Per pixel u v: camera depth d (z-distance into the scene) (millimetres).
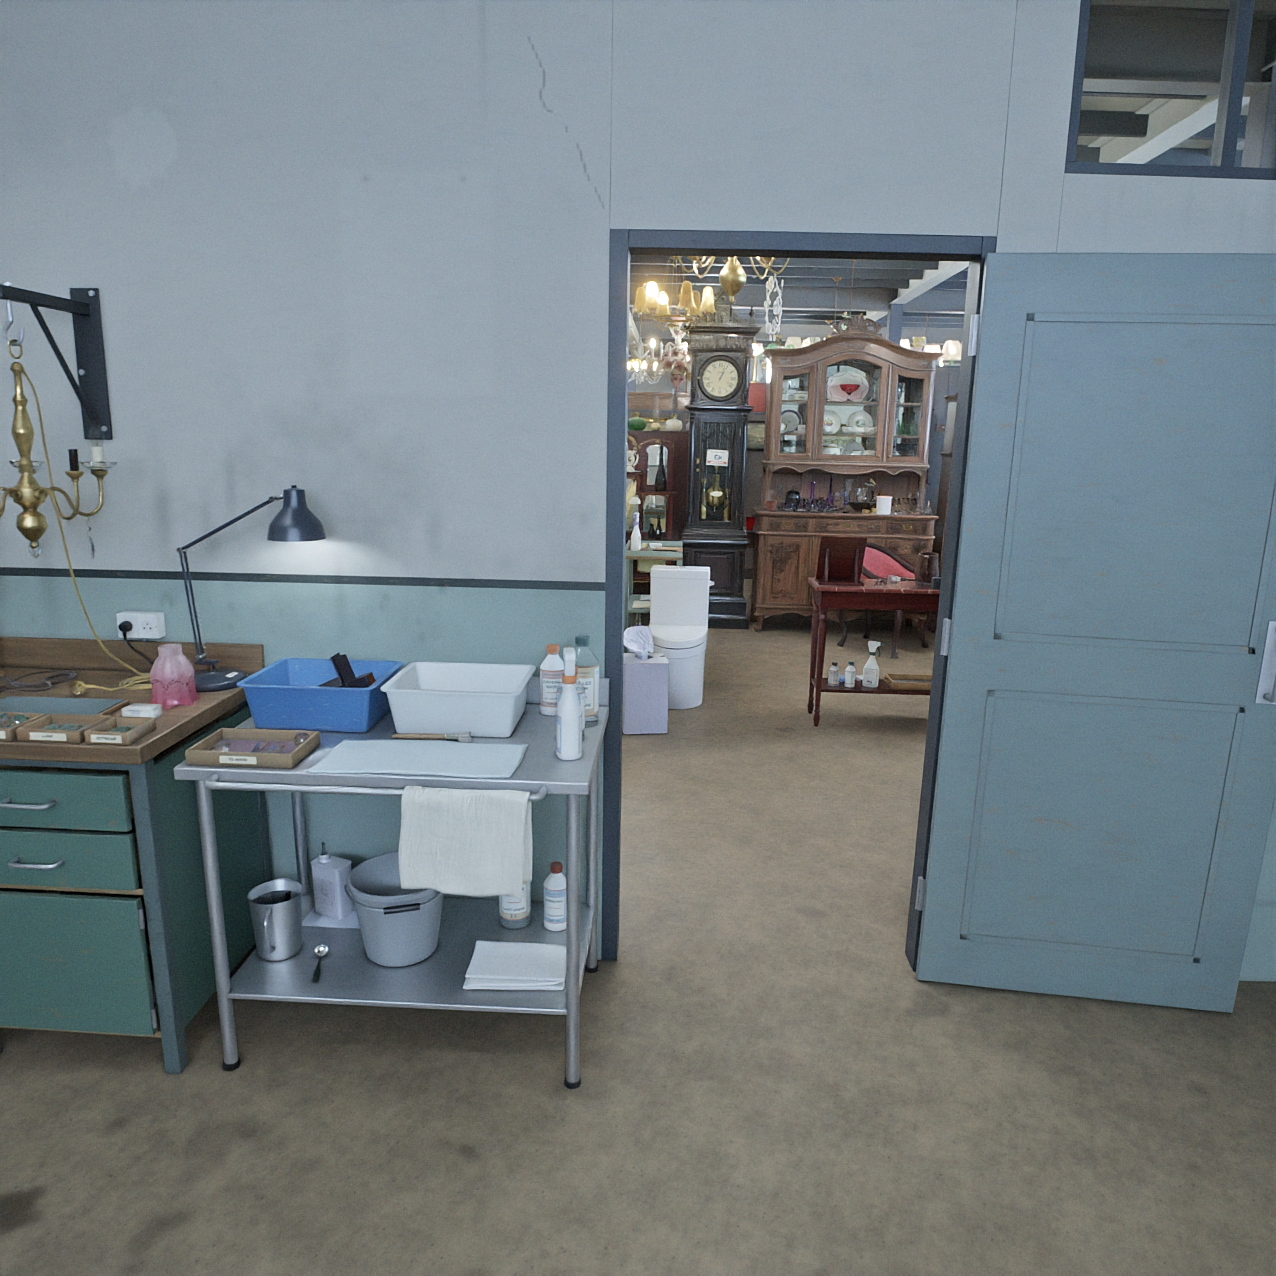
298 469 2479
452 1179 1934
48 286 2395
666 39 2210
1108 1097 2214
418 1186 1913
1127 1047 2403
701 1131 2089
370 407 2435
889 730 5043
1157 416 2245
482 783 2017
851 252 2314
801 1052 2369
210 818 2108
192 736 2379
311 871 2746
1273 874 2632
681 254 2394
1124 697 2405
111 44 2257
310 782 2032
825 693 5753
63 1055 2277
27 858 2087
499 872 2006
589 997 2587
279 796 2695
